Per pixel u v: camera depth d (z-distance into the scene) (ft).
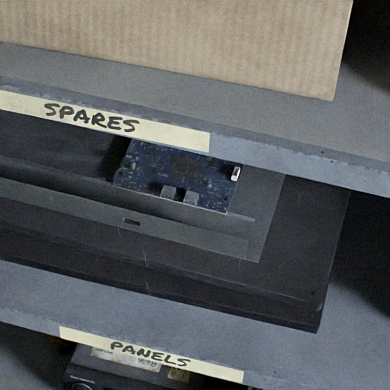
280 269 3.535
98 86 2.834
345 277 3.792
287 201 3.750
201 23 2.744
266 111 2.812
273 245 3.605
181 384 4.454
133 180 3.730
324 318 3.660
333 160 2.705
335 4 2.614
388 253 3.884
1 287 3.653
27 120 3.938
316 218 3.704
